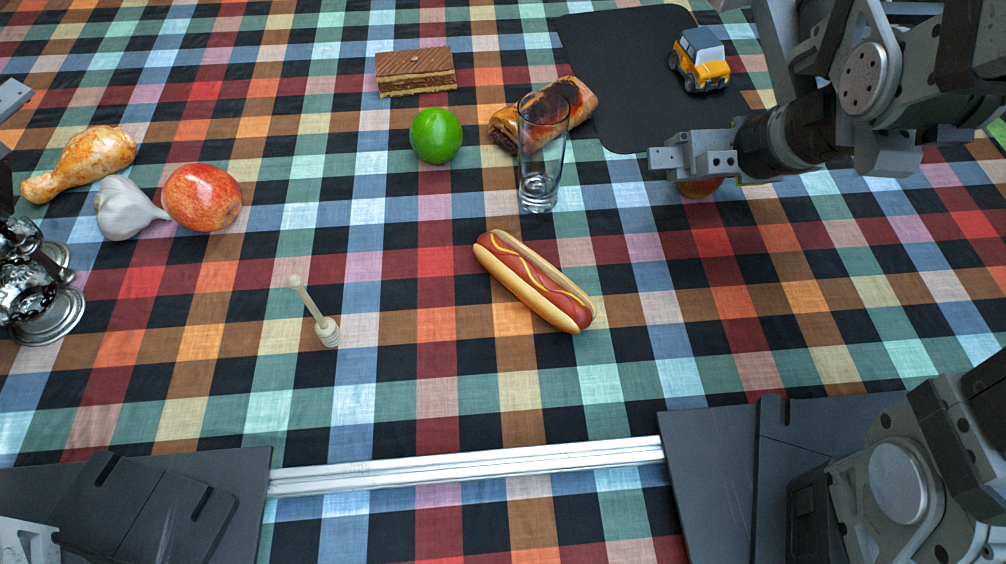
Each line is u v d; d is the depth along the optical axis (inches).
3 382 19.53
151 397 19.28
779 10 16.83
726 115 27.40
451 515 17.27
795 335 20.84
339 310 21.25
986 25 9.52
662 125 26.96
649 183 24.99
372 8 32.33
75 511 15.91
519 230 23.45
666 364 20.14
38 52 29.79
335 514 17.26
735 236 23.38
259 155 25.73
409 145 26.17
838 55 13.80
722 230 23.55
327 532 16.98
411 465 17.33
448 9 32.34
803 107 15.69
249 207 24.01
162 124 26.81
